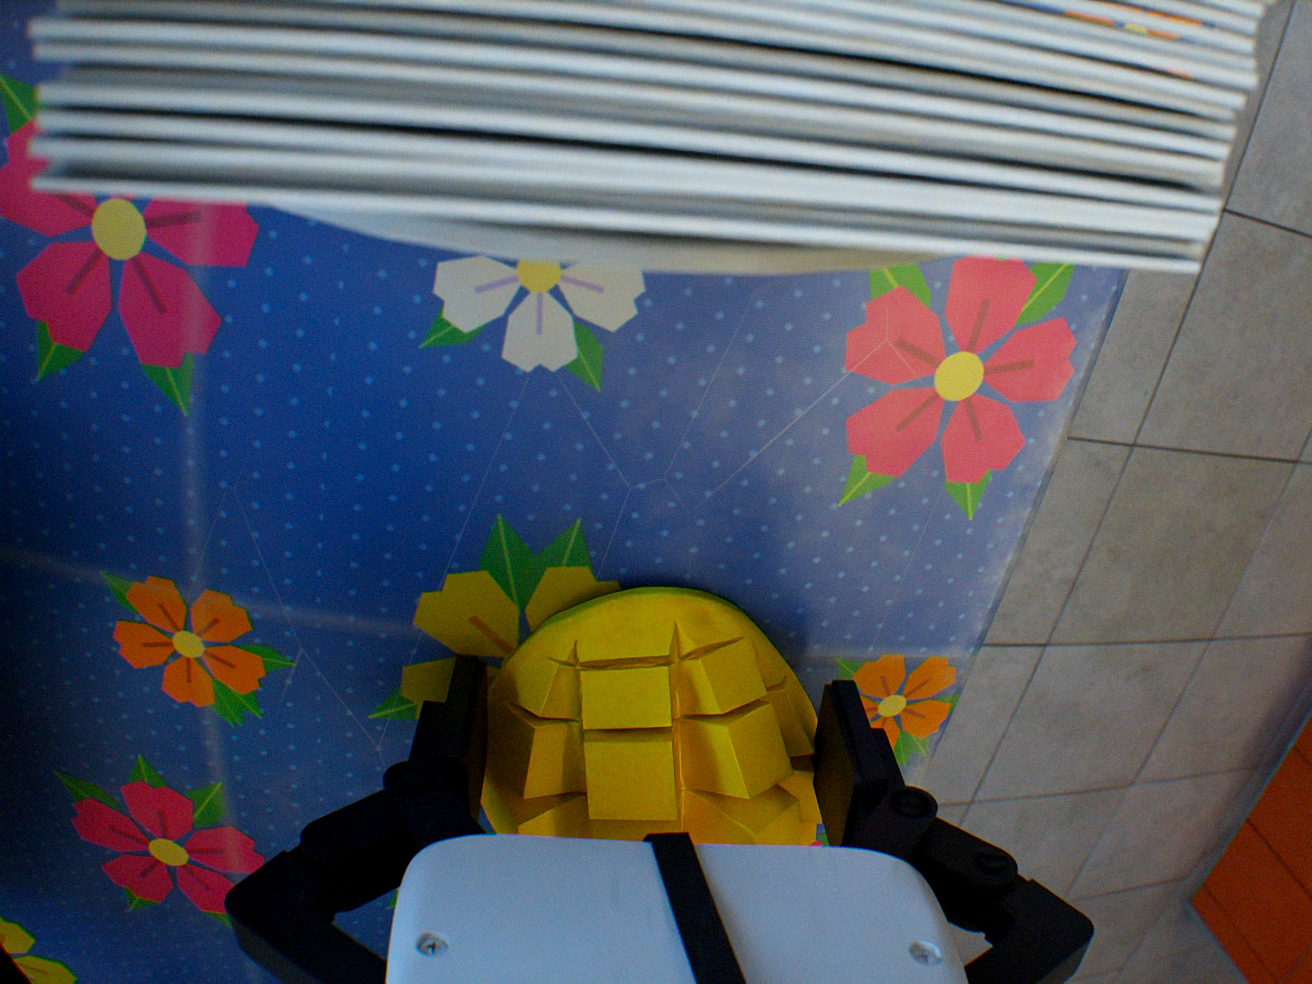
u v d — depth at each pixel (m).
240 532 0.191
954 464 0.247
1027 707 1.400
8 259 0.154
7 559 0.171
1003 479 0.254
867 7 0.085
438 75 0.076
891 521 0.247
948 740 1.370
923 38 0.088
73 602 0.181
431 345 0.193
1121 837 1.633
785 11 0.083
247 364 0.181
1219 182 0.106
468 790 0.183
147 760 0.200
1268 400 1.341
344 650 0.209
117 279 0.165
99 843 0.202
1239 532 1.420
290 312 0.181
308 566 0.199
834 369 0.226
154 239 0.166
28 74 0.145
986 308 0.234
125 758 0.197
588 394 0.209
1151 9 0.105
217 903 0.221
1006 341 0.239
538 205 0.082
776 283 0.214
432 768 0.177
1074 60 0.093
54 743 0.188
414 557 0.208
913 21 0.087
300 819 0.221
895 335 0.228
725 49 0.084
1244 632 1.518
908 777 0.285
